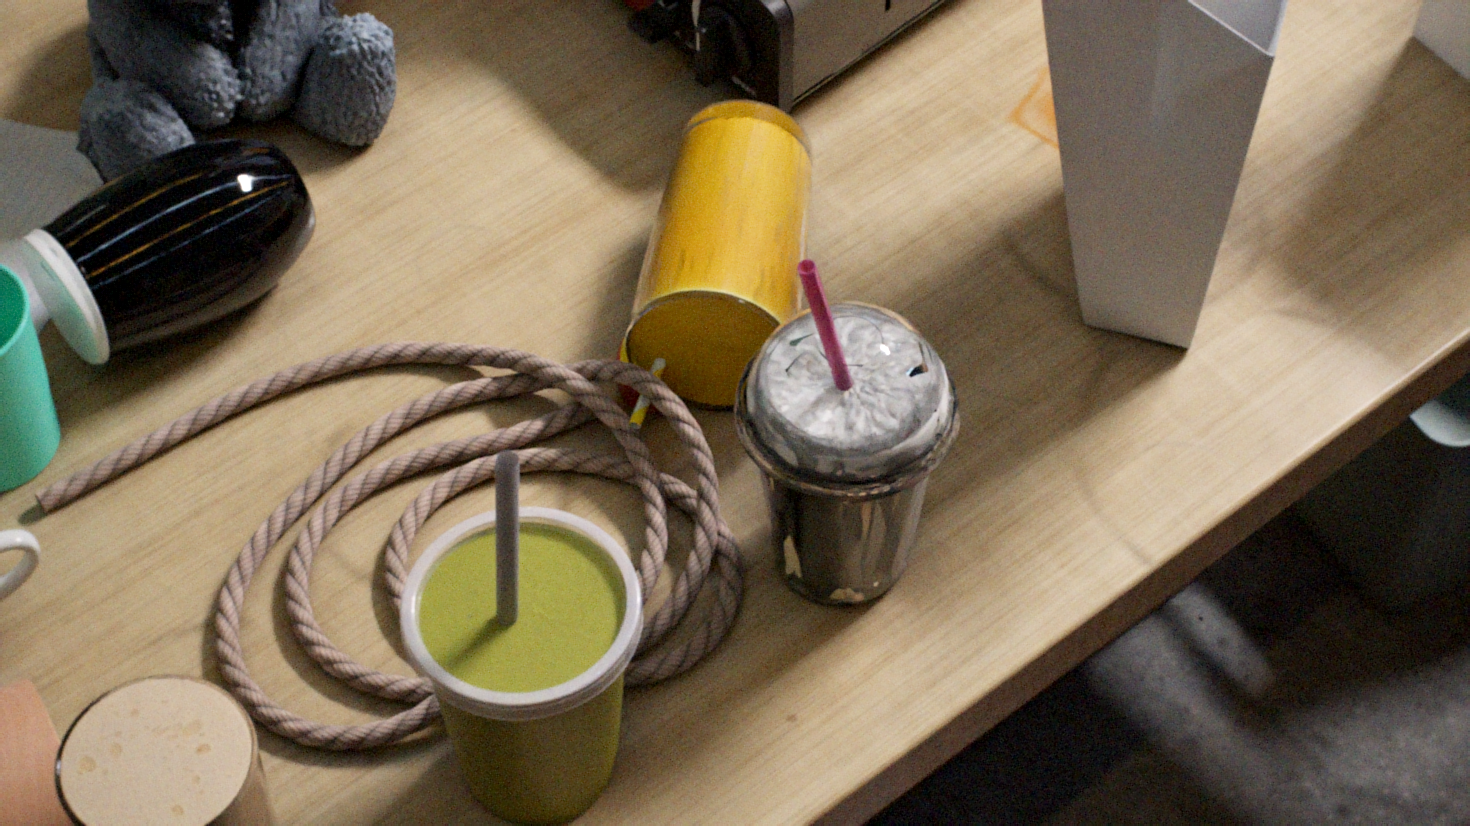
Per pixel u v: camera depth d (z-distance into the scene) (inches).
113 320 50.15
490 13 58.74
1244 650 83.12
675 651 47.58
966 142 56.16
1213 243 49.84
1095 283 51.77
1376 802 79.68
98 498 50.38
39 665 48.02
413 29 58.43
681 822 45.91
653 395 49.69
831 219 54.79
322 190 55.39
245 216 51.07
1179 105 48.06
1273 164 55.70
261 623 48.56
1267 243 54.30
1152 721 81.51
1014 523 49.88
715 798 46.20
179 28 55.00
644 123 56.57
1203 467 50.69
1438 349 52.50
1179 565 49.99
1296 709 81.75
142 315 50.42
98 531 49.89
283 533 49.84
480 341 52.78
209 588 49.06
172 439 50.88
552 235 54.56
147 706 40.62
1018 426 51.34
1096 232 50.82
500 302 53.42
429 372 52.28
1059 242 54.35
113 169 54.13
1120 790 79.99
